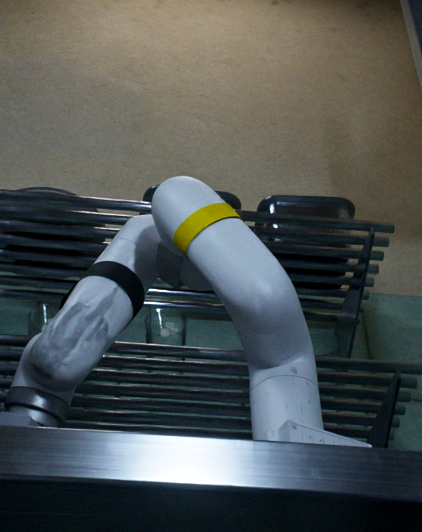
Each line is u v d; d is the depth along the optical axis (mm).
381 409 1841
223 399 1825
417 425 2067
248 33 2794
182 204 1430
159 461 1084
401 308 2253
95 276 1480
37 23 2696
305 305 2128
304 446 1120
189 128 2526
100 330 1445
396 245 2372
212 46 2738
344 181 2483
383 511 1139
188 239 1393
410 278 2314
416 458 1131
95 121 2496
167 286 2202
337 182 2477
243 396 1830
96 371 1777
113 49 2674
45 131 2450
